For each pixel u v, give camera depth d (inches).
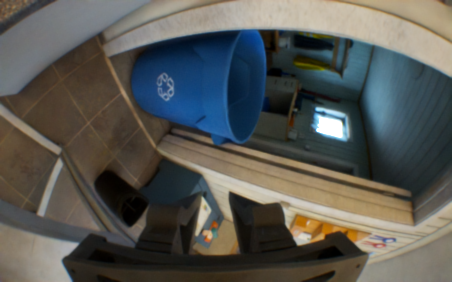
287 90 102.98
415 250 20.12
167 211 3.29
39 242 3.65
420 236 18.54
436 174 21.05
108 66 31.42
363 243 34.39
